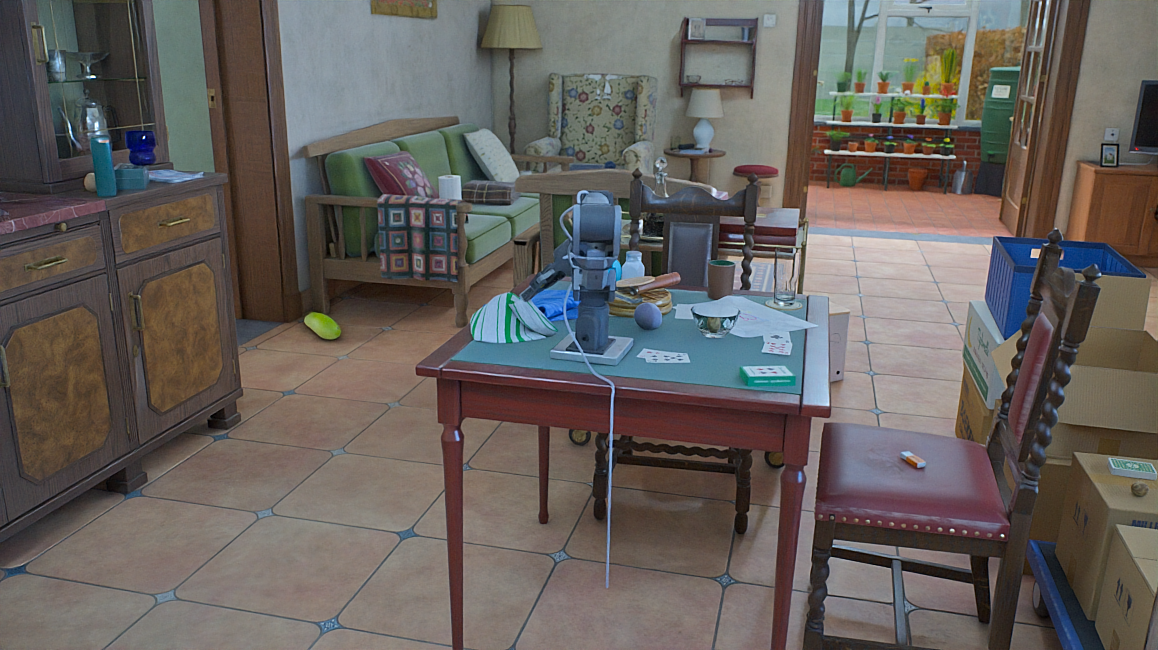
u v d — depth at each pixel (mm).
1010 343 2731
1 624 2235
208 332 3175
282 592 2382
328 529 2689
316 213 4592
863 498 1925
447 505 1976
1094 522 2036
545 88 7140
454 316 4764
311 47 4638
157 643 2175
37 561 2503
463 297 4534
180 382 3052
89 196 2685
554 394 1853
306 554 2558
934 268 5960
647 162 6547
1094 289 1703
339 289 5114
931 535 1908
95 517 2735
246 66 4280
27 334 2430
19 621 2248
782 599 1849
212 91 4355
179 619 2265
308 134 4680
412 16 5703
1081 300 1715
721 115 6643
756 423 1769
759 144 6876
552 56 7060
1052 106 6349
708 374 1836
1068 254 3155
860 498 1926
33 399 2467
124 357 2795
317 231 4618
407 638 2210
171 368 3002
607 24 6898
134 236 2789
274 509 2798
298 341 4335
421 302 5005
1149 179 5910
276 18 4285
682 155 6559
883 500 1917
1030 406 1916
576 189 3573
